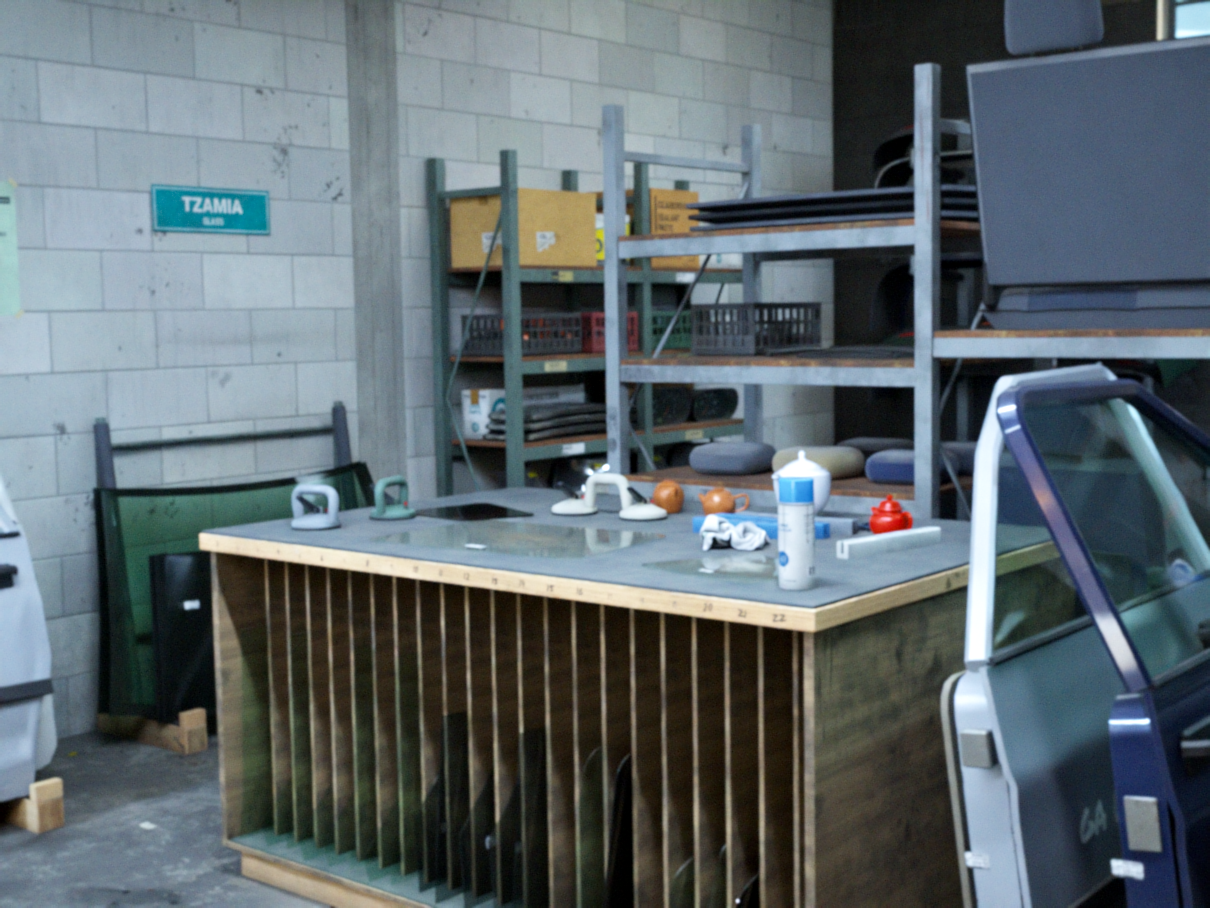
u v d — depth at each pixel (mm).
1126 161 3931
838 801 2777
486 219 6207
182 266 5445
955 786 2577
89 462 5199
